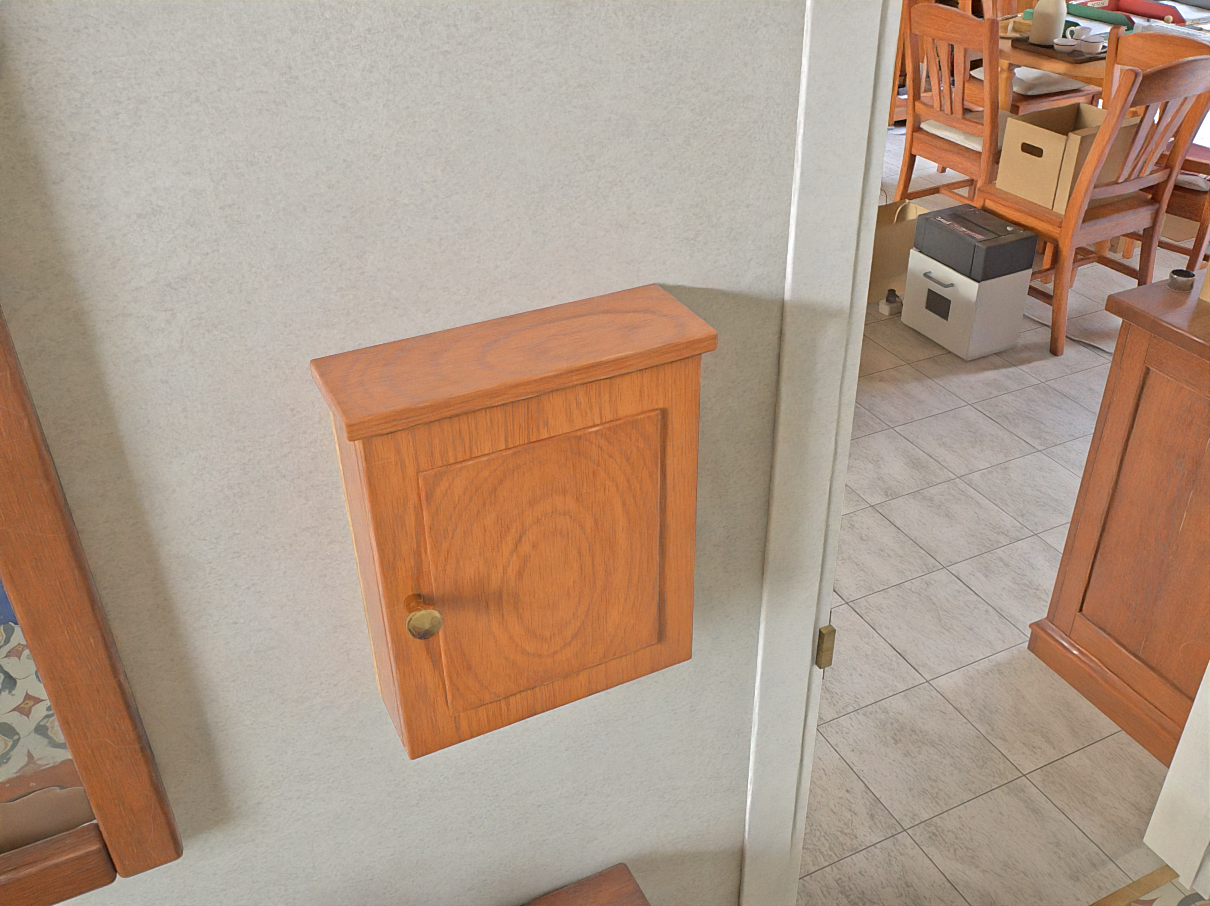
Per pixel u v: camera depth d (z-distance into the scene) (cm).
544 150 76.7
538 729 104.9
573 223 80.4
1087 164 350.6
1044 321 406.3
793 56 81.7
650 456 82.4
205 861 94.5
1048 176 372.1
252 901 99.3
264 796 93.9
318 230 72.4
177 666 83.9
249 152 68.2
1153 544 225.3
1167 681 230.5
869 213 91.6
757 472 101.1
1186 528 217.0
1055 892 210.0
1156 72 330.7
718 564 104.8
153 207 67.3
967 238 365.7
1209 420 206.1
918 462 331.2
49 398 70.1
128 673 82.3
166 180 66.9
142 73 63.5
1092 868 214.2
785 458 100.7
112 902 92.2
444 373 74.4
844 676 258.0
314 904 103.0
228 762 90.5
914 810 226.2
